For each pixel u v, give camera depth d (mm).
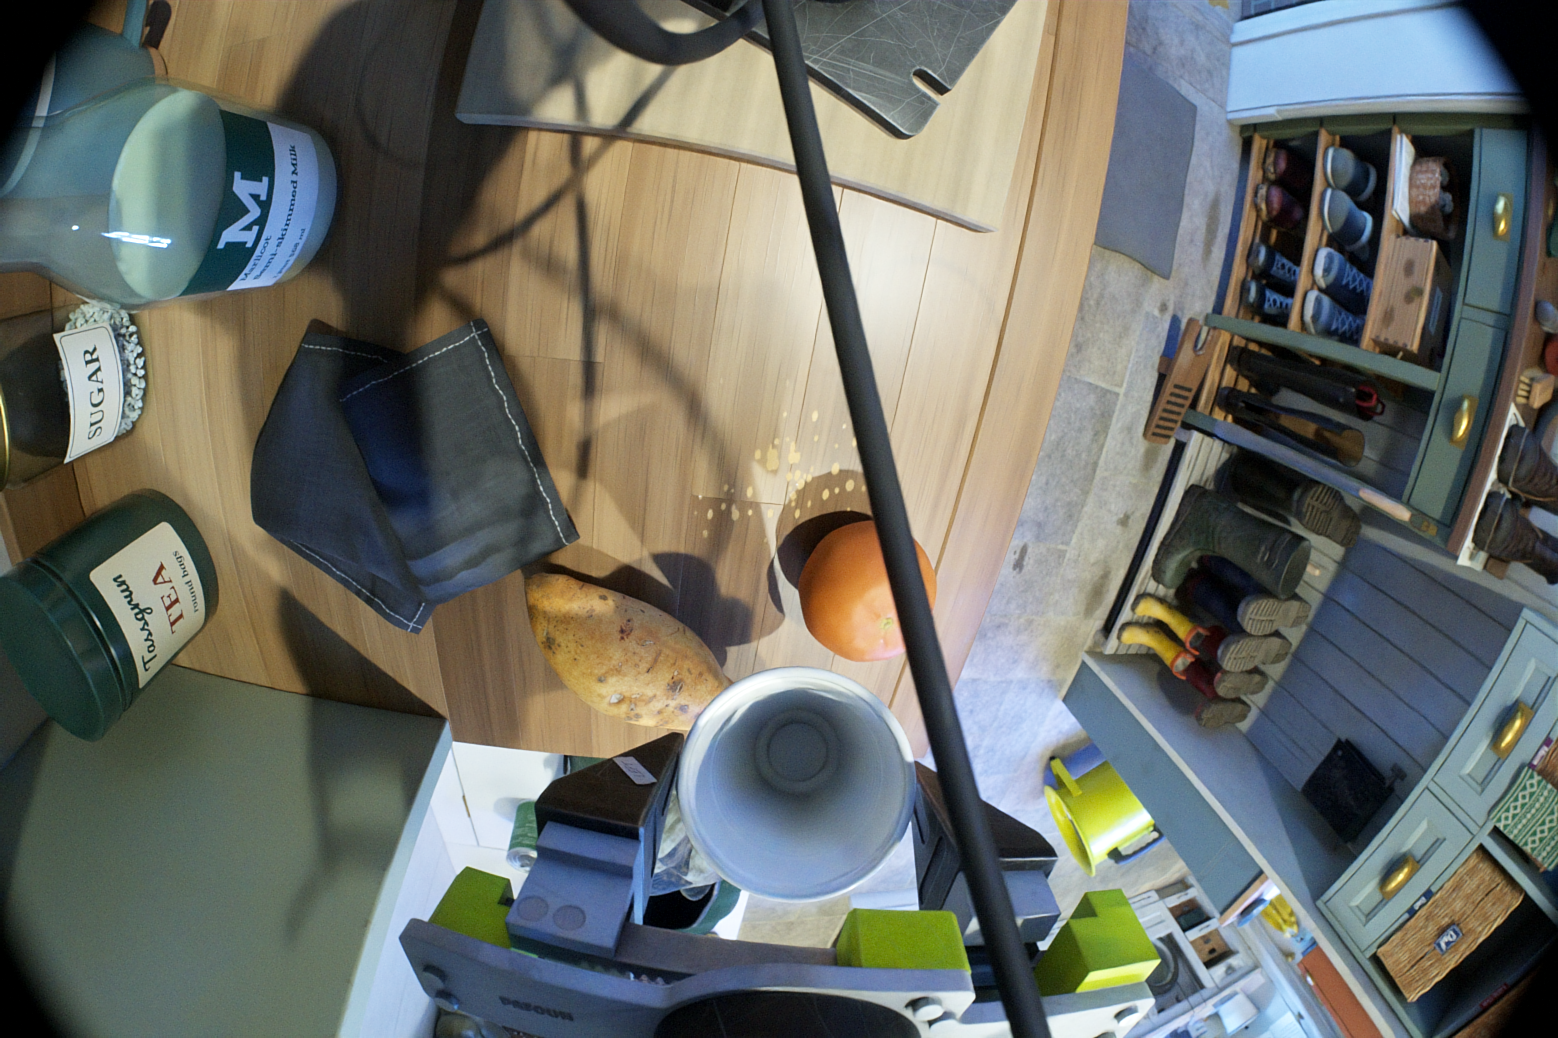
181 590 187
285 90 132
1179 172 986
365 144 155
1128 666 1559
